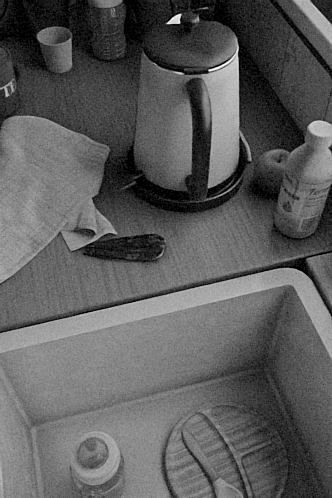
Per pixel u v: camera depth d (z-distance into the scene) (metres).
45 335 0.688
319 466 0.776
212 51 0.663
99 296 0.712
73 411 0.848
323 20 0.805
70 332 0.690
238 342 0.823
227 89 0.691
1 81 0.887
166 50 0.665
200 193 0.703
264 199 0.817
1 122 0.931
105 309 0.711
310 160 0.672
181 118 0.698
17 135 0.877
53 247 0.762
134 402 0.874
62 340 0.691
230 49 0.670
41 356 0.705
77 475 0.693
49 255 0.754
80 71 1.021
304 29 0.824
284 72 0.925
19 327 0.697
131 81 1.001
